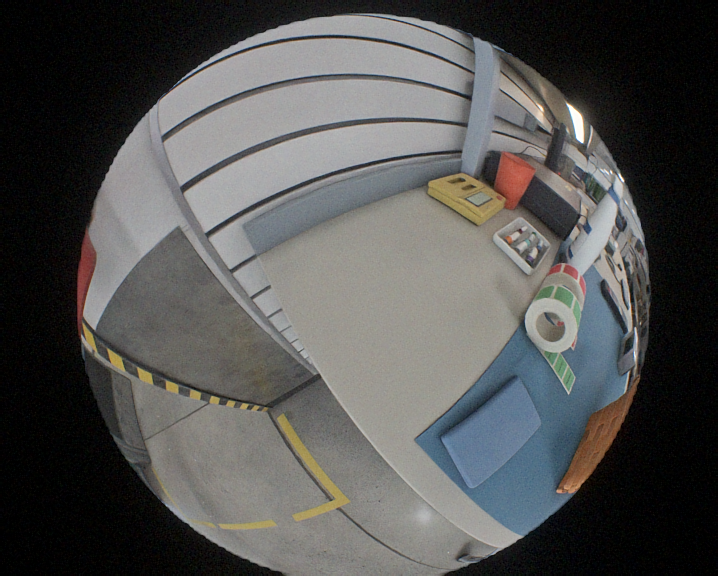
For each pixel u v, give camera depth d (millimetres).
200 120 89
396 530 502
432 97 203
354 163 258
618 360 124
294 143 185
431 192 310
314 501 616
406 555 353
